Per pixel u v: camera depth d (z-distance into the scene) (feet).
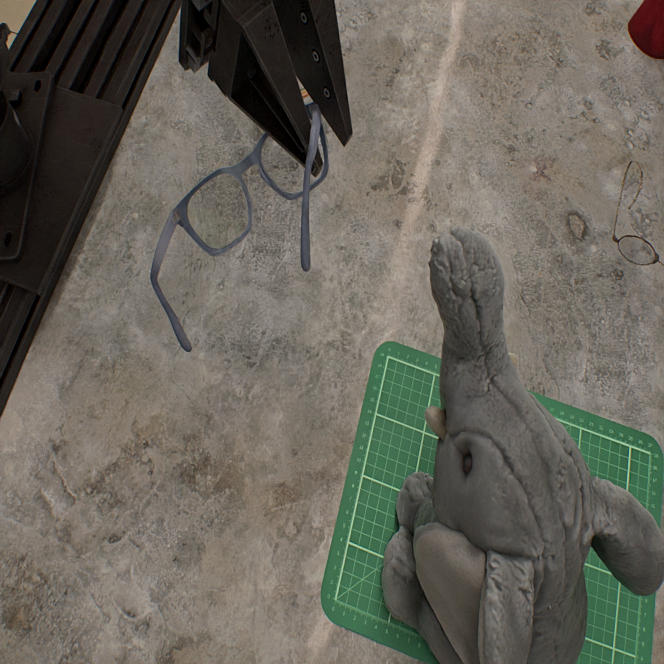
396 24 2.498
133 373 1.956
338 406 1.923
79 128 2.107
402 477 1.839
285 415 1.911
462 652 1.305
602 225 2.168
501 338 1.231
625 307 2.055
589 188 2.223
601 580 1.740
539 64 2.430
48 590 1.722
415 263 2.108
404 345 1.991
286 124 1.331
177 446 1.874
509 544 1.134
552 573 1.149
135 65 2.263
